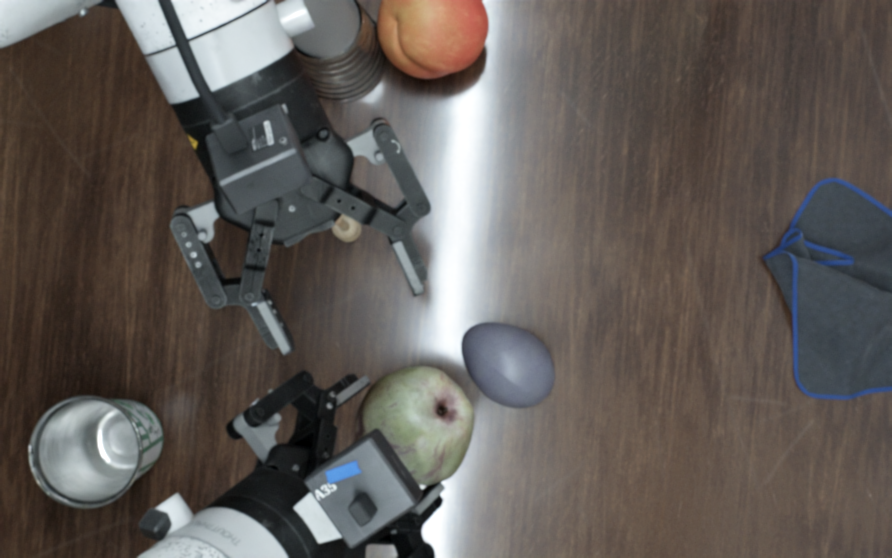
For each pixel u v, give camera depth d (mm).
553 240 846
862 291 808
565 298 844
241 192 511
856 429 840
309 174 518
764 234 845
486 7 852
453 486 839
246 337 843
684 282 844
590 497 838
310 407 640
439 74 812
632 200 847
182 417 841
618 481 839
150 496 839
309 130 574
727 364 842
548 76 850
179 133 849
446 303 844
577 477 839
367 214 605
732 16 852
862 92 849
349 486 524
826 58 850
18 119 850
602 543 837
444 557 837
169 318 844
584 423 841
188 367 843
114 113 850
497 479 839
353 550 595
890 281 810
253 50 548
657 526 838
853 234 843
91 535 838
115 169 848
